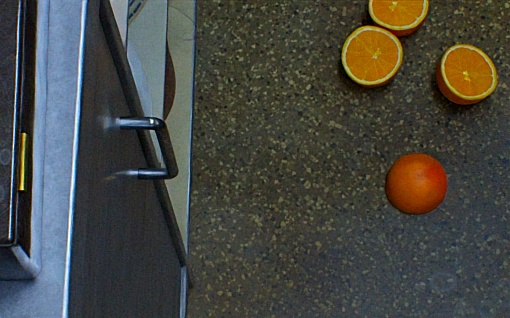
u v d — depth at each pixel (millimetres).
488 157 1730
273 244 1703
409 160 1692
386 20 1744
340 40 1787
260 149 1743
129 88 1089
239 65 1780
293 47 1786
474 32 1785
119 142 1067
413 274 1685
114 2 1089
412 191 1678
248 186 1728
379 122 1749
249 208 1718
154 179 1185
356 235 1703
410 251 1694
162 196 1347
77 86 737
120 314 1078
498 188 1717
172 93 1637
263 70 1777
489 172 1724
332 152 1739
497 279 1680
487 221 1703
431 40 1783
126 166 1108
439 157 1732
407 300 1675
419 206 1688
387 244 1698
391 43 1731
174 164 1153
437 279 1682
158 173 1181
